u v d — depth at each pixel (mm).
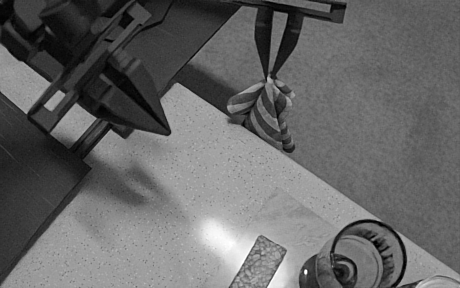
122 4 686
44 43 386
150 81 414
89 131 644
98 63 396
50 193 600
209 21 716
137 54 690
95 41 395
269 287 578
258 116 629
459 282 471
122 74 403
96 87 391
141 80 408
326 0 504
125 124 429
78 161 619
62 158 621
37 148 626
